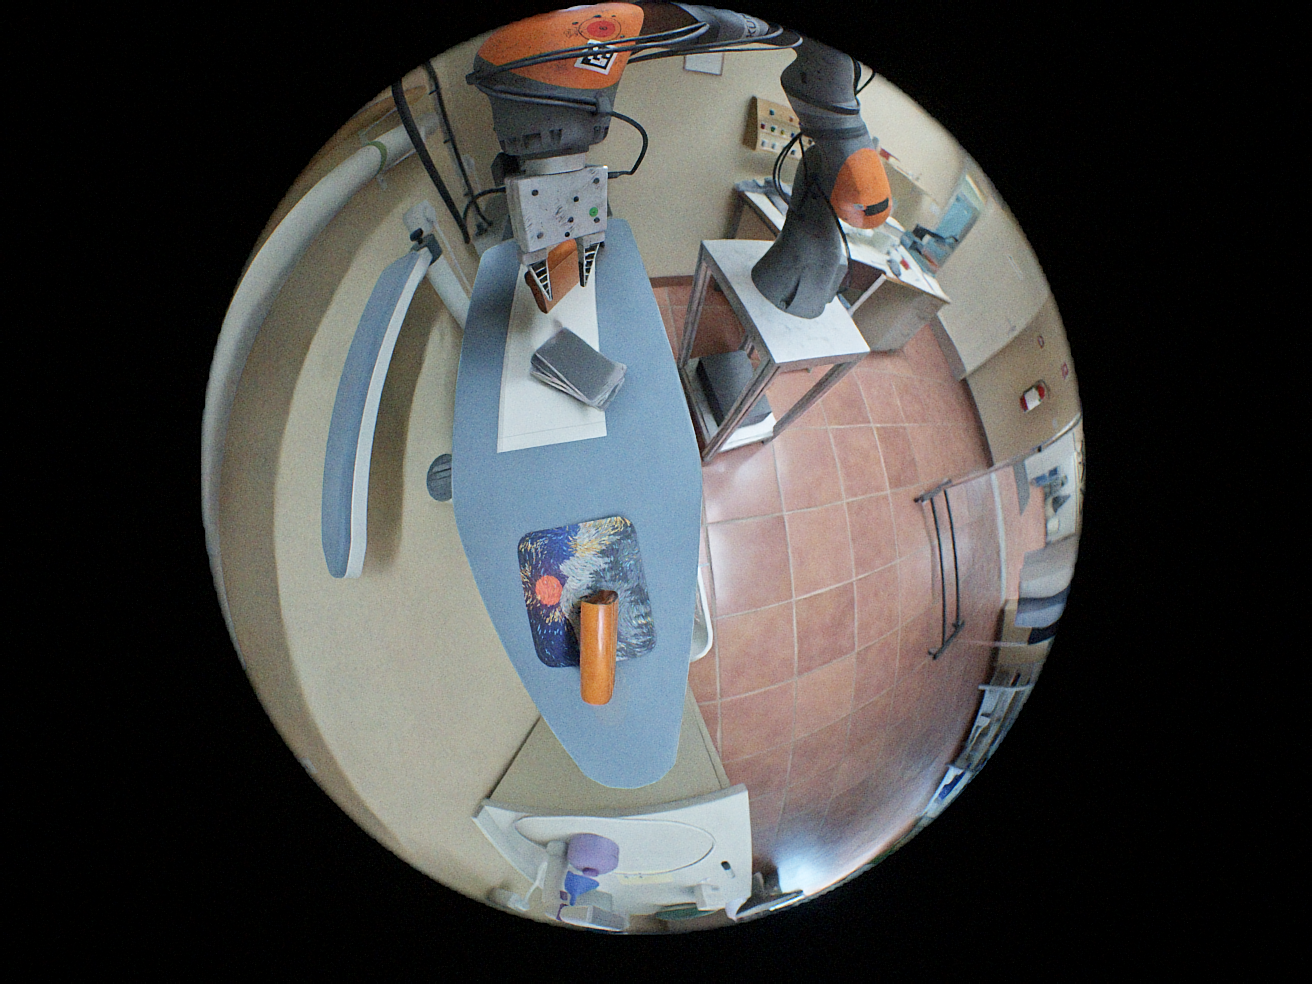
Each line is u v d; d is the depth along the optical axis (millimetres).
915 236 824
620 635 335
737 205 1030
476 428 406
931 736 753
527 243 196
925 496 1182
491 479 386
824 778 838
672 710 308
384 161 137
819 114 147
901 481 1335
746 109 527
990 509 1283
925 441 1418
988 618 998
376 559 322
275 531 124
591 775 271
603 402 397
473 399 419
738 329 1557
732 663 1098
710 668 1094
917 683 966
